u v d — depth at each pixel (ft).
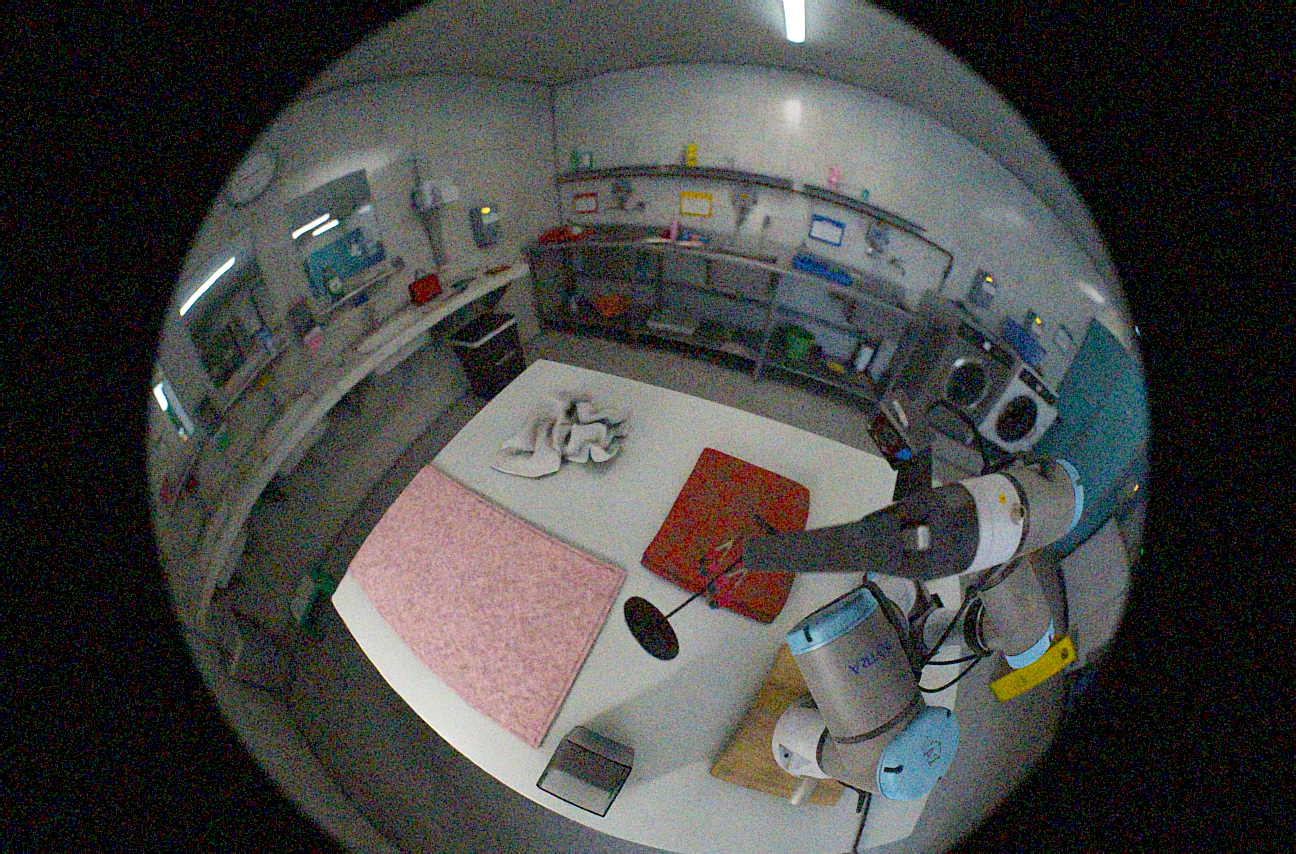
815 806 0.479
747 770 0.659
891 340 4.839
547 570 1.291
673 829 0.499
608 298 8.273
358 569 1.138
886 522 0.377
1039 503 0.221
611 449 1.728
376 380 4.209
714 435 1.902
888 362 6.497
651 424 1.961
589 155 5.180
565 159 5.604
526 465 1.684
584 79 3.402
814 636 0.578
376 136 1.481
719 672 1.004
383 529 1.336
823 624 0.576
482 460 1.741
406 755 1.656
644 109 4.025
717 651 1.067
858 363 6.549
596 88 3.639
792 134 3.504
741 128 3.839
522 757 0.706
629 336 8.451
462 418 6.101
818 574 1.274
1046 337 2.520
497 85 2.527
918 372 4.953
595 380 2.286
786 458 1.778
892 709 0.364
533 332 8.410
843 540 0.414
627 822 0.527
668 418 2.001
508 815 1.442
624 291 8.563
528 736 0.772
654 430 1.924
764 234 5.754
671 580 1.268
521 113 3.679
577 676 0.988
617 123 4.483
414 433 5.527
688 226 6.339
